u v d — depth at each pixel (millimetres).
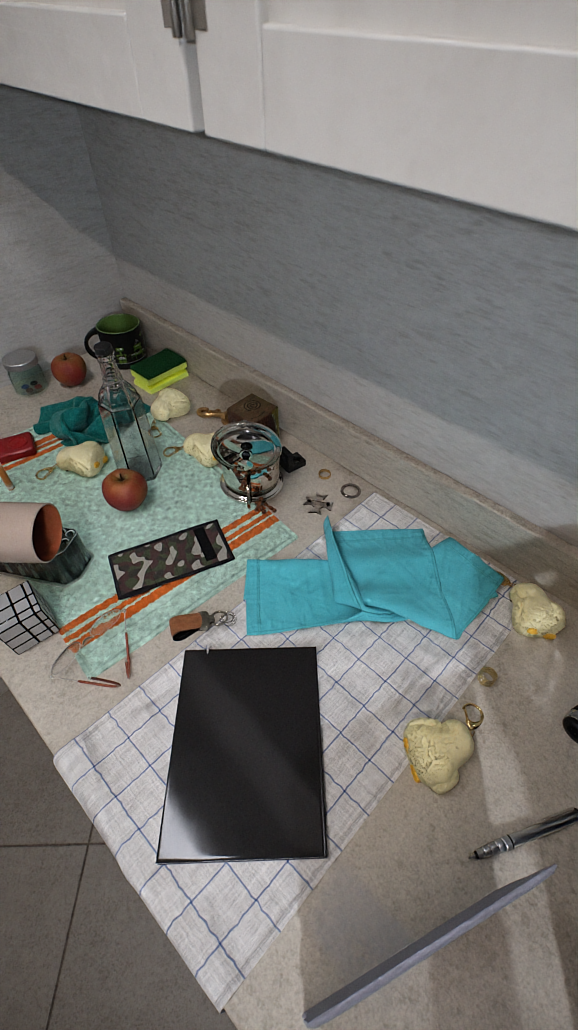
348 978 450
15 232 955
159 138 815
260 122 285
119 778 558
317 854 503
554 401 589
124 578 732
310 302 776
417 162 237
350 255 678
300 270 755
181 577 734
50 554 685
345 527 812
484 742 588
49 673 642
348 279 702
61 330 1113
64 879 1232
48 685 631
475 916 358
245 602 715
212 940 464
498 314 580
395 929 473
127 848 512
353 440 851
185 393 1066
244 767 557
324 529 779
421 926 474
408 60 217
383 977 338
